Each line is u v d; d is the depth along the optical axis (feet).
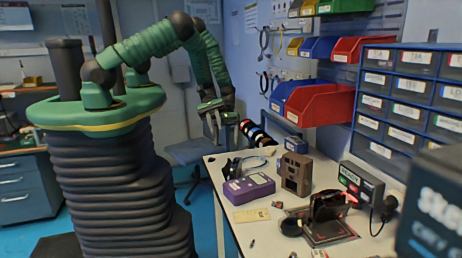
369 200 2.451
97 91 2.762
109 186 3.533
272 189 3.161
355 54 2.691
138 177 3.599
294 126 5.228
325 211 2.571
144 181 3.635
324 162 3.916
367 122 2.541
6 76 8.106
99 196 3.613
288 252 2.339
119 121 2.885
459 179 0.641
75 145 3.308
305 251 2.343
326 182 3.398
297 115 3.329
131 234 3.878
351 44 2.976
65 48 3.248
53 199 7.588
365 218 2.725
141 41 2.822
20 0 7.355
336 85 3.759
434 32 2.398
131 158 3.459
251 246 2.390
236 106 9.082
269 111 6.348
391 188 2.332
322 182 3.401
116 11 8.023
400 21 2.713
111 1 7.909
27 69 8.197
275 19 5.426
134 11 8.490
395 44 2.317
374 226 2.610
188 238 4.221
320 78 4.173
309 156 4.122
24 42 7.962
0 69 8.010
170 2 8.689
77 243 6.698
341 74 3.685
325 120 3.340
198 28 3.753
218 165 3.943
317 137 4.487
